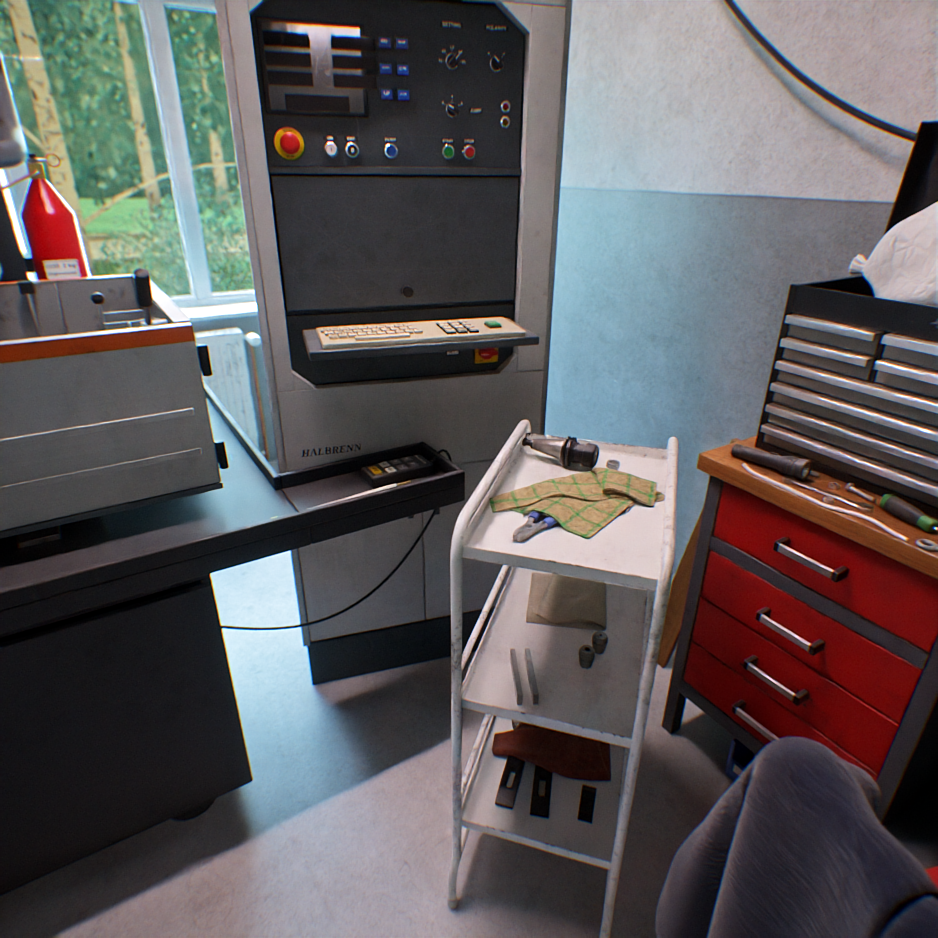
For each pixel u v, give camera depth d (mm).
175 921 1326
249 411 3090
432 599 1904
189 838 1490
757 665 1461
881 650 1201
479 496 1077
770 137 1770
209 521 1330
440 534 1814
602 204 2357
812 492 1270
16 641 1123
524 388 1698
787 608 1357
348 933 1309
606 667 1262
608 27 2154
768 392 1413
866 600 1204
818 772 751
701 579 1547
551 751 1440
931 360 1128
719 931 883
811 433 1350
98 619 1181
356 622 1856
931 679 1135
